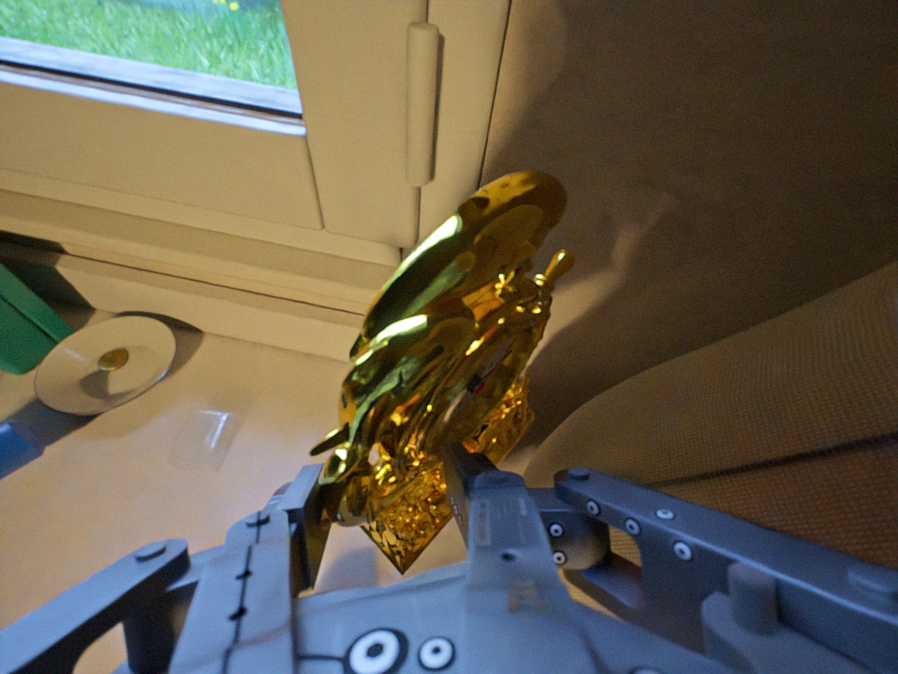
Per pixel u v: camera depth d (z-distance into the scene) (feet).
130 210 0.999
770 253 0.757
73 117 0.748
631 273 0.857
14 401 1.080
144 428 1.067
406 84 0.591
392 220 0.797
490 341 0.342
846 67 0.523
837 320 0.355
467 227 0.238
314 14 0.543
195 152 0.758
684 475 0.412
